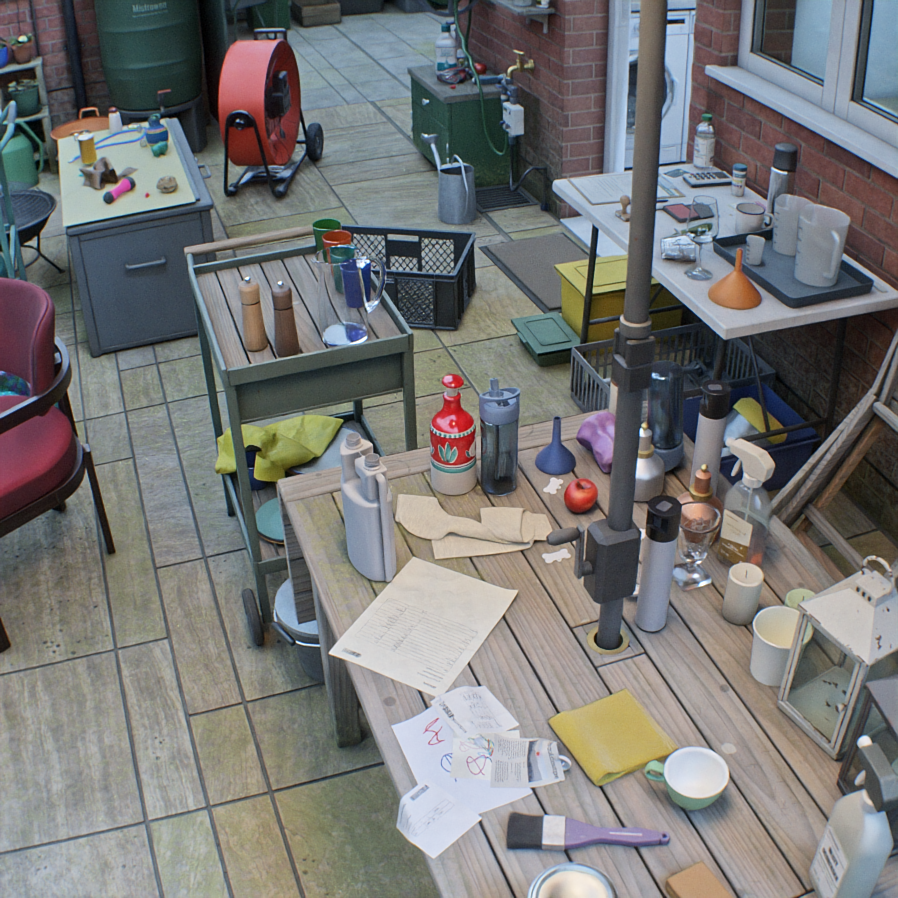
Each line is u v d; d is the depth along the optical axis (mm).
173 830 2393
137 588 3073
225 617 2977
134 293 4072
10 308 2886
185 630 2935
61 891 2243
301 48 7946
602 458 2211
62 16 5780
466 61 5550
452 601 1935
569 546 2053
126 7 5363
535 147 5217
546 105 4977
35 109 5709
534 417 3757
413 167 5732
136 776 2527
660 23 1246
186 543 3238
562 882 1316
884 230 2940
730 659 1804
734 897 1426
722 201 3413
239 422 2522
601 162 5034
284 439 3097
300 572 2400
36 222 4429
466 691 1727
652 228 1408
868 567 2708
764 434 3181
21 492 2755
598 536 1691
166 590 3067
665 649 1828
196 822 2415
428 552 2047
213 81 6275
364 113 6533
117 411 3839
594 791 1591
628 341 1494
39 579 3105
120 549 3216
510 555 2035
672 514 1714
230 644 2893
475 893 1449
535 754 1625
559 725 1683
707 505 1919
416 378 3974
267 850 2355
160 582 3095
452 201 5036
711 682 1763
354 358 2528
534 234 4992
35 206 4466
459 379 2073
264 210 5300
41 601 3027
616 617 1798
